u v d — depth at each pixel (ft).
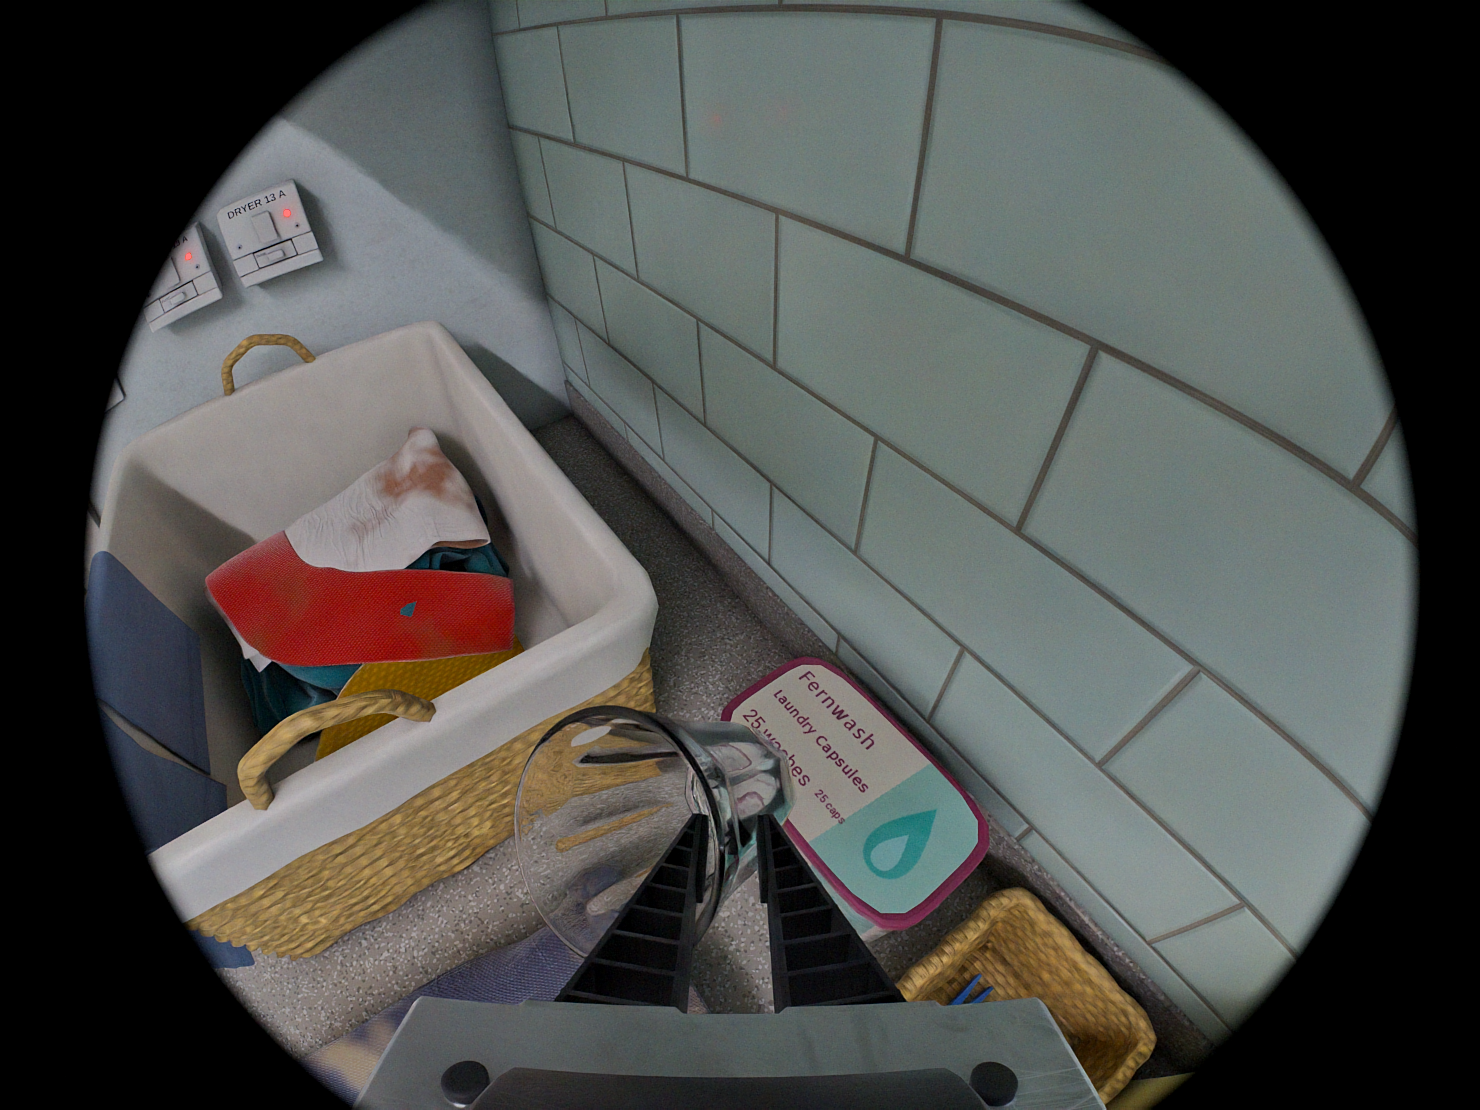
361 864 1.128
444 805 1.168
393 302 2.087
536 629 1.941
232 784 1.371
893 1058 0.226
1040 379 0.764
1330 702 0.596
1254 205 0.459
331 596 1.631
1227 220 0.490
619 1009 0.309
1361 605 0.529
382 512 1.793
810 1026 0.244
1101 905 1.134
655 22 1.030
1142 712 0.857
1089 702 0.943
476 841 1.384
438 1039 0.223
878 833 1.173
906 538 1.162
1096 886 1.124
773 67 0.865
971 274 0.775
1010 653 1.058
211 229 1.536
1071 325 0.691
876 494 1.179
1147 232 0.564
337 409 1.980
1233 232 0.491
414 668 1.647
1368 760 0.565
